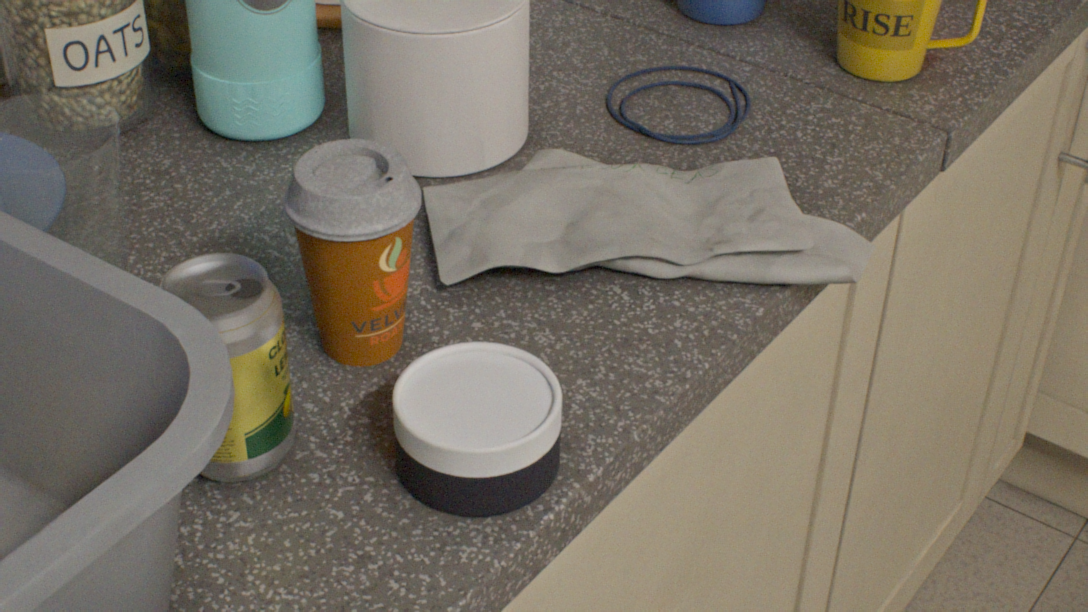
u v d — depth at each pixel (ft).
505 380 2.749
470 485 2.627
